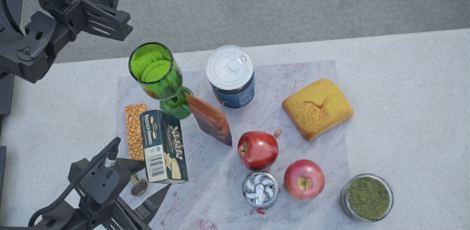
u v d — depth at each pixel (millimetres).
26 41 538
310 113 781
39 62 549
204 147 831
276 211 783
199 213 795
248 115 842
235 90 749
